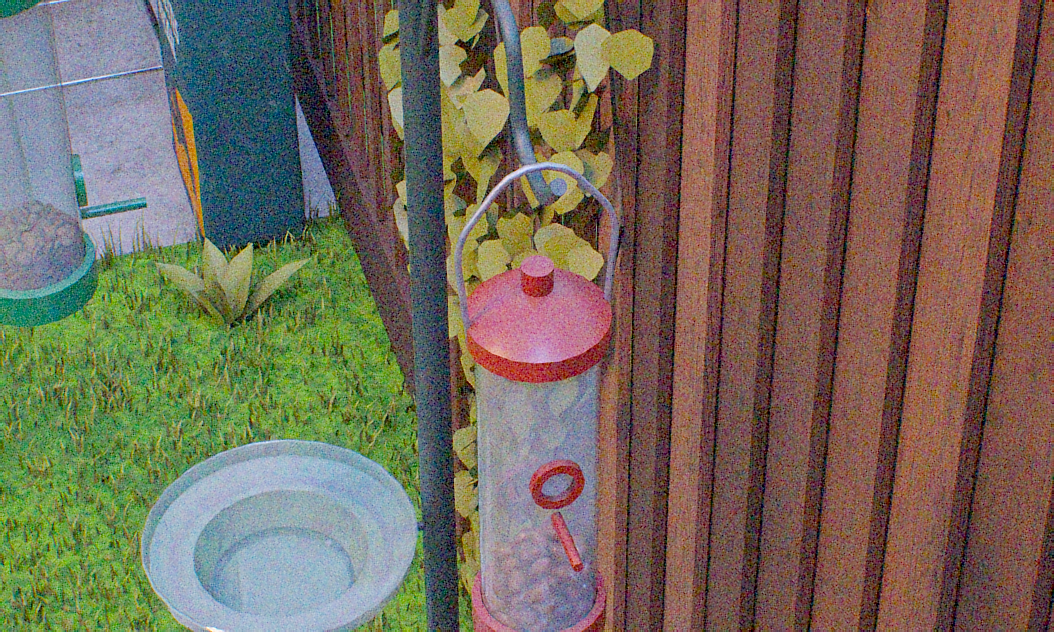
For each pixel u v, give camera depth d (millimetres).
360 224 3304
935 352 1395
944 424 1390
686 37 1773
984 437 1361
